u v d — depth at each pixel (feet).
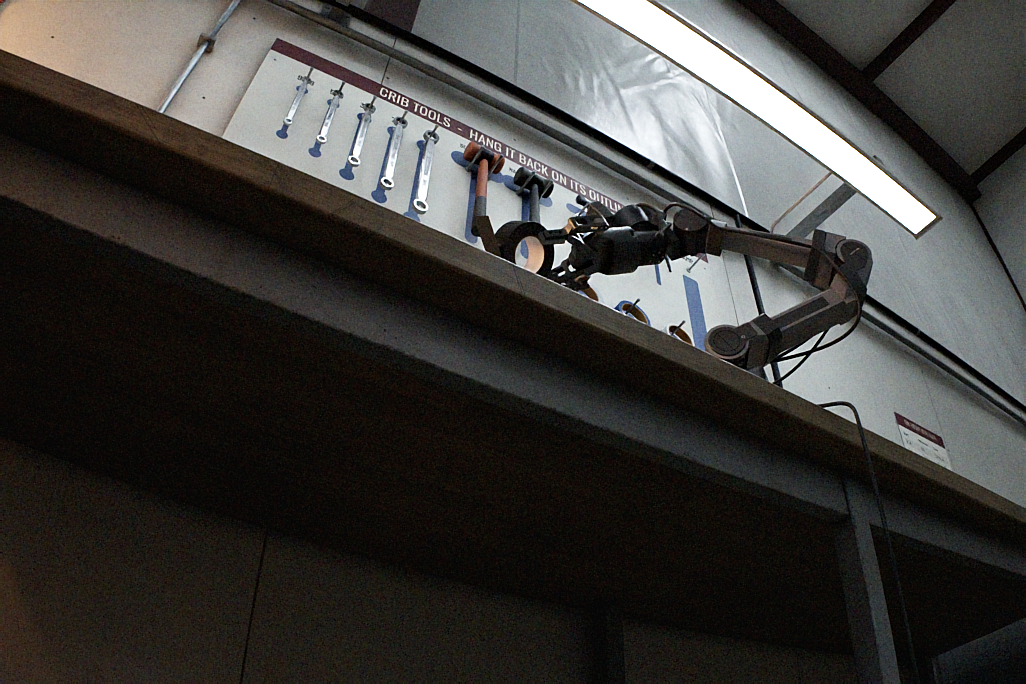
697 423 2.746
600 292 6.197
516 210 6.187
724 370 2.704
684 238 3.942
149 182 1.928
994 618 5.144
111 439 3.006
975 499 3.441
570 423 2.432
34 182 1.738
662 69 12.862
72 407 2.819
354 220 2.088
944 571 4.186
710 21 16.688
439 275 2.230
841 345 8.494
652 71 12.510
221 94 5.152
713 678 4.688
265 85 5.347
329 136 5.427
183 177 1.921
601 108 10.347
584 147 7.366
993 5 18.970
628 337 2.488
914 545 3.285
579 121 7.352
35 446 3.093
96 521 3.149
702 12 16.885
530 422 2.829
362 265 2.197
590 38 11.773
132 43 4.911
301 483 3.235
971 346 14.707
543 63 10.256
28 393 2.749
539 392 2.383
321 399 2.730
